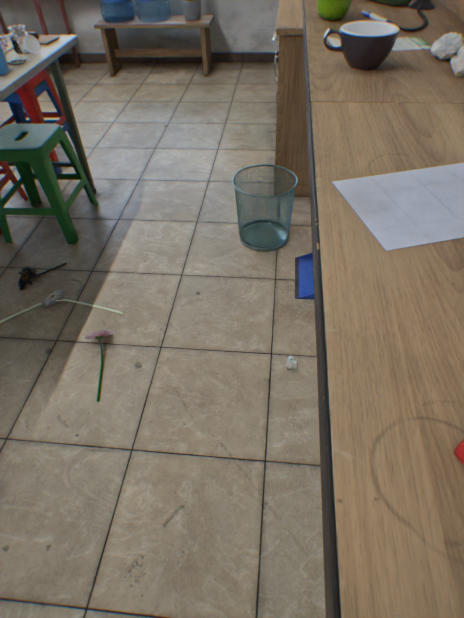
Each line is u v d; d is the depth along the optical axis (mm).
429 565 211
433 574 208
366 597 202
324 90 670
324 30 927
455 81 683
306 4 1117
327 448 255
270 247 1979
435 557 213
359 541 219
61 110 2560
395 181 467
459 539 218
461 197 441
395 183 464
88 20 3857
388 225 410
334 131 563
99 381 1475
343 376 291
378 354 303
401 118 587
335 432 262
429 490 236
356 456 251
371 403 275
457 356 299
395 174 478
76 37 1912
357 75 716
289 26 1754
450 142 532
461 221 411
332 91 666
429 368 293
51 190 1876
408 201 439
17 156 1789
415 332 316
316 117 597
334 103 631
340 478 242
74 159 2051
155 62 4039
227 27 3784
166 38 3895
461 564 211
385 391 281
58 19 3876
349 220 419
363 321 325
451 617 196
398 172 481
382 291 347
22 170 2157
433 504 231
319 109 617
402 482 239
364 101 634
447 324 320
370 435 260
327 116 598
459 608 198
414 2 1040
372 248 387
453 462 246
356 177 477
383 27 732
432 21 954
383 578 207
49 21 3895
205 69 3665
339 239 398
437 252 380
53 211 1942
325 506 244
